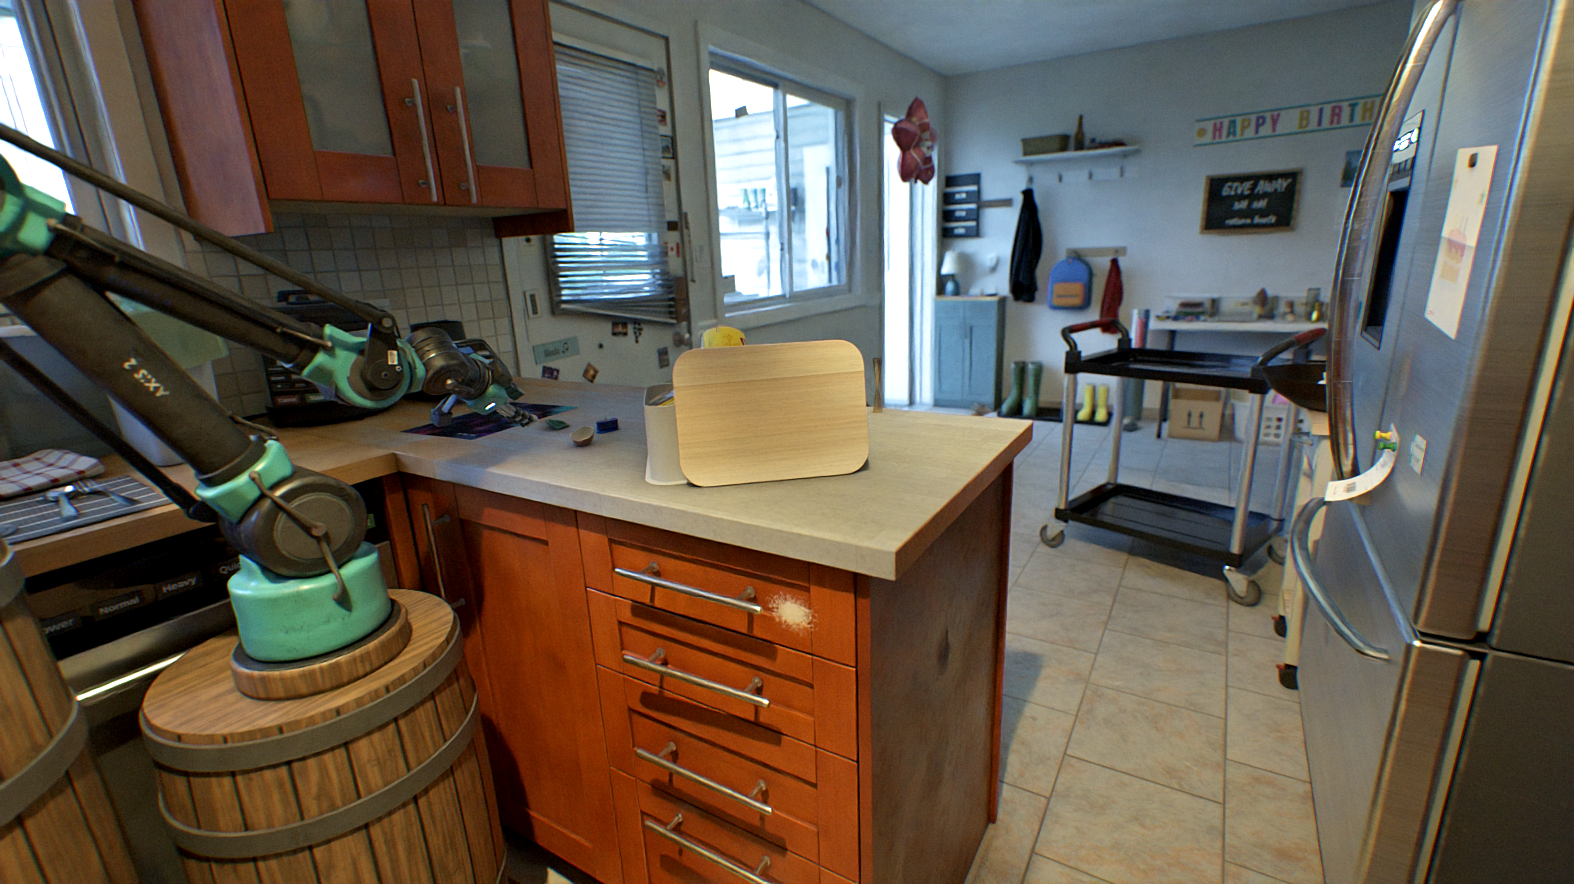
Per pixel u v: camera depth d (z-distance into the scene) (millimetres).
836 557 815
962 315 5217
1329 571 1573
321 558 863
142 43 1410
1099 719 1868
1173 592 2515
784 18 3306
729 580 954
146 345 741
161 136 1452
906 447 1165
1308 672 1675
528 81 1789
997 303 5065
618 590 1074
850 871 961
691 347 2971
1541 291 812
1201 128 4376
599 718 1185
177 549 1051
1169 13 3836
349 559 899
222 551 1099
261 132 1316
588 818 1282
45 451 1205
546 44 1823
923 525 841
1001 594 1397
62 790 668
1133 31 4143
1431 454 962
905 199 5216
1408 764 999
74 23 1336
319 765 830
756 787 1000
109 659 999
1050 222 4965
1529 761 926
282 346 836
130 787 1034
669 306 2830
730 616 960
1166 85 4416
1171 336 4265
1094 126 4677
